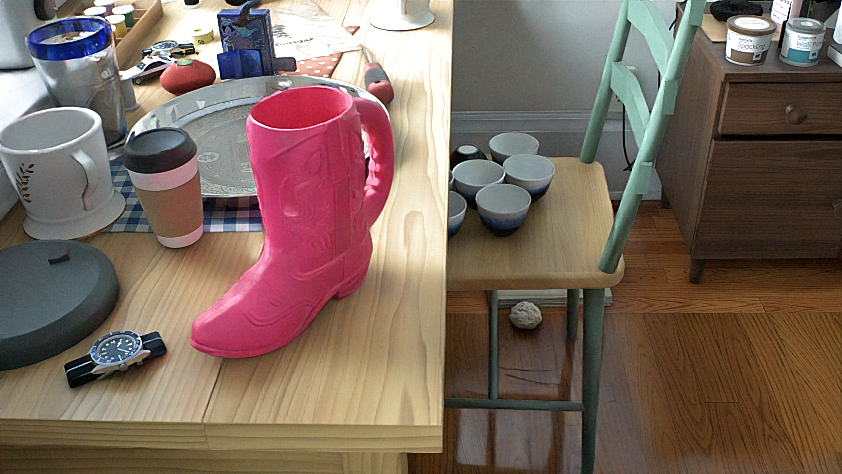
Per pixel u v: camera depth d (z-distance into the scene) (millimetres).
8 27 931
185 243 772
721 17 1757
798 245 1768
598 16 1960
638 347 1717
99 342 638
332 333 665
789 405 1563
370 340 656
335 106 653
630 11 1311
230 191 858
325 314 686
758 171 1671
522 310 1759
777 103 1585
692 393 1600
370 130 677
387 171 705
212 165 907
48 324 650
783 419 1534
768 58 1600
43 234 789
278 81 1045
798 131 1616
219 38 1251
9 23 929
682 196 1876
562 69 2040
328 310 690
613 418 1554
